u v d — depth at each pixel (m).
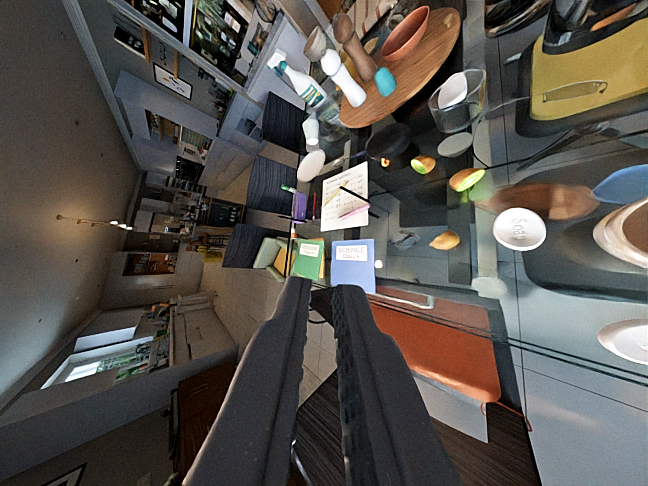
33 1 1.431
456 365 0.478
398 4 0.475
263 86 1.773
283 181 1.098
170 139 3.833
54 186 2.133
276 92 1.876
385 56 0.436
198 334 3.050
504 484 0.295
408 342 0.576
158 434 1.792
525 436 0.350
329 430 0.411
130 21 1.871
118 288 5.045
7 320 1.895
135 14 1.276
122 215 5.041
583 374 0.576
